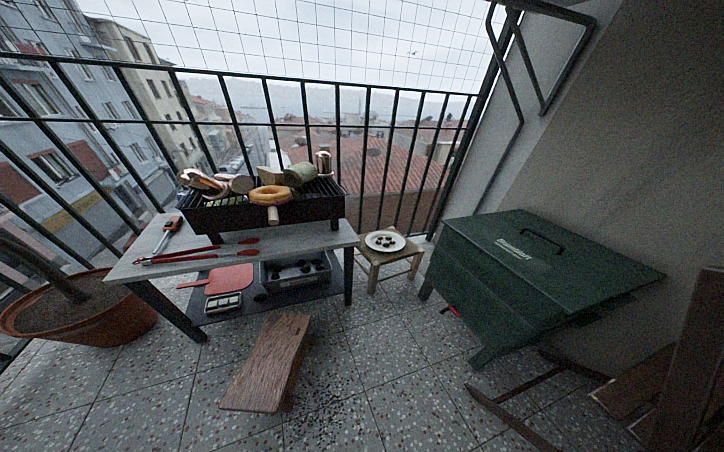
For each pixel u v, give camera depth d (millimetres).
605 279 545
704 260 526
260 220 626
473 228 729
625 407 408
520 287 551
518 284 554
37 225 727
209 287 906
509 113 873
